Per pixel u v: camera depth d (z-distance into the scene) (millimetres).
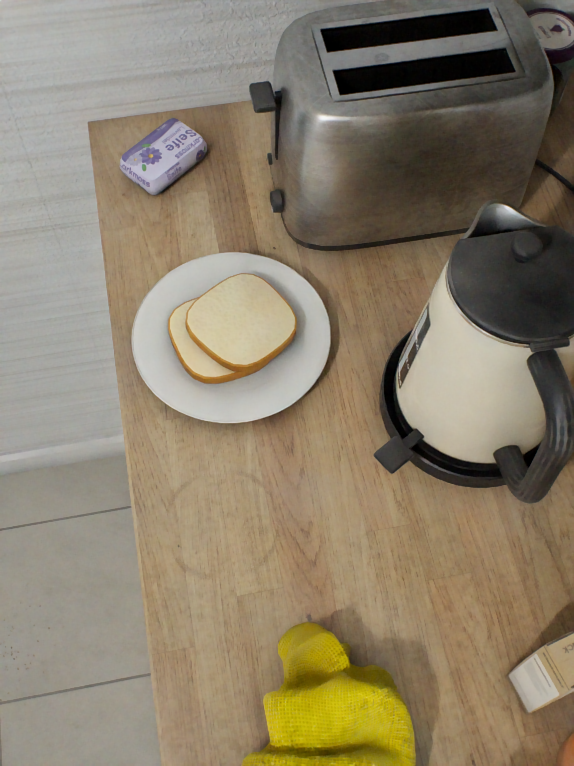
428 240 967
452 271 682
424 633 768
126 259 951
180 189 997
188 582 787
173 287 918
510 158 873
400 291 936
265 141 1032
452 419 766
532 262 680
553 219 983
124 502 1783
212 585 786
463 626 772
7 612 1677
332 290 935
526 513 821
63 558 1727
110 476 1809
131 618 1674
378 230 929
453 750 724
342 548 803
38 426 1683
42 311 1361
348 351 900
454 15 863
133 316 917
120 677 1624
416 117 803
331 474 837
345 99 803
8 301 1322
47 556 1729
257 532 810
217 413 848
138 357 875
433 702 742
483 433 766
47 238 1214
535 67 827
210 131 1038
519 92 811
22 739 1572
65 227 1201
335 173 846
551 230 700
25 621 1669
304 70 821
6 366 1478
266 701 699
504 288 669
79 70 978
